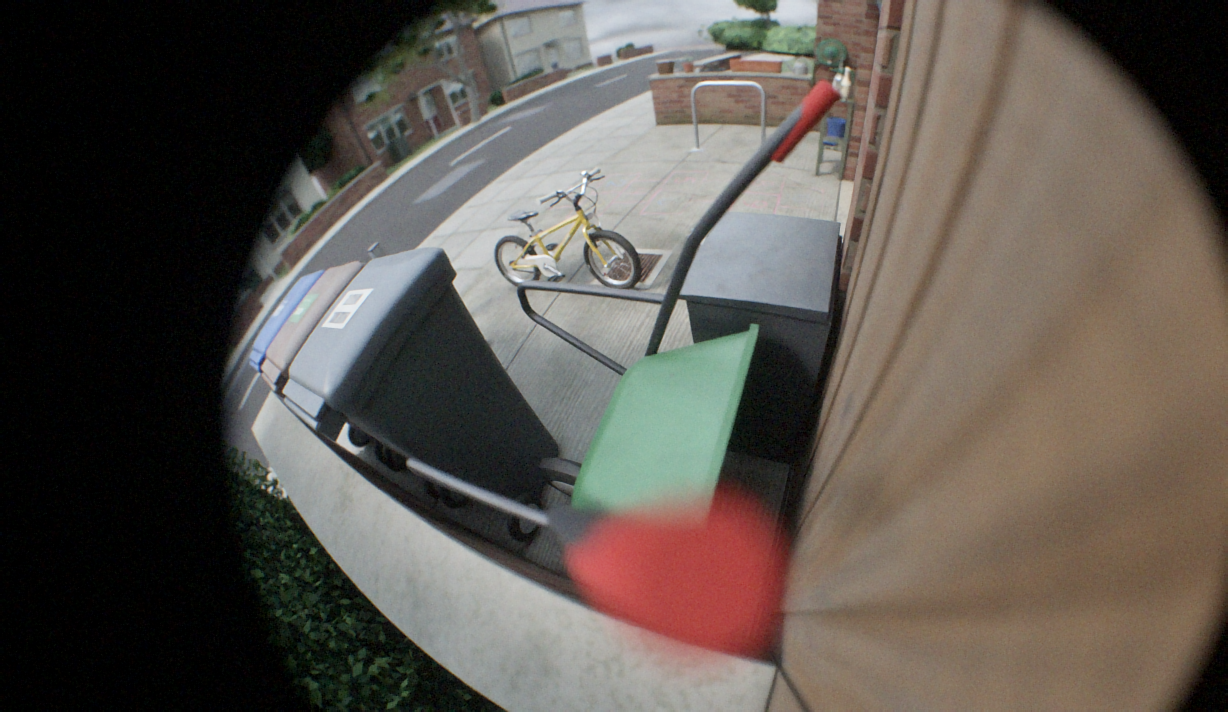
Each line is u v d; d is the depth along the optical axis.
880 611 0.180
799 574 0.559
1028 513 0.075
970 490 0.111
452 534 0.747
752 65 2.949
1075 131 0.056
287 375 0.513
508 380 1.043
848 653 0.208
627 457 0.604
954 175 0.156
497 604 0.498
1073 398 0.065
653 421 0.630
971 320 0.144
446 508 1.325
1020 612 0.072
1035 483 0.075
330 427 0.450
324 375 0.430
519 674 0.442
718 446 0.550
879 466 0.246
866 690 0.155
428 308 0.643
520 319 1.902
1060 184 0.065
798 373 0.929
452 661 0.435
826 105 0.323
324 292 0.615
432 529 0.556
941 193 0.179
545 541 1.277
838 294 0.839
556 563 1.236
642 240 2.241
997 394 0.104
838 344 0.840
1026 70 0.071
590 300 1.945
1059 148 0.067
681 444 0.587
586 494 0.592
